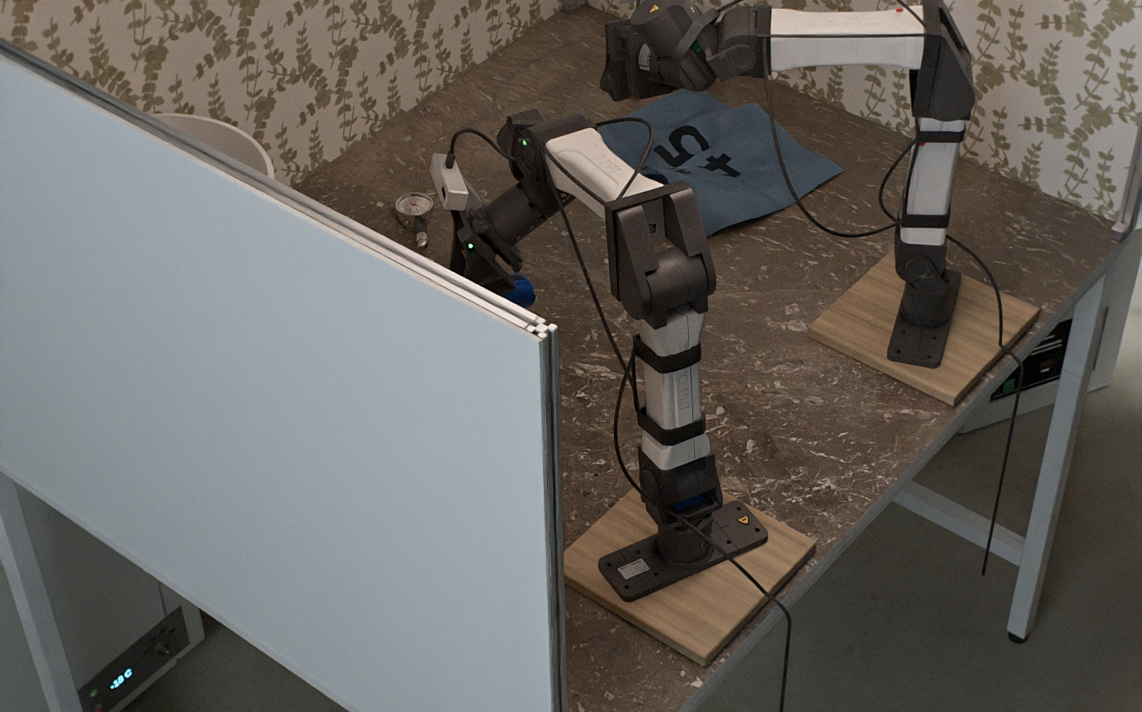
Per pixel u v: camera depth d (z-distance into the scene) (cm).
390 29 284.0
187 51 252.2
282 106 272.0
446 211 276.4
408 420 169.8
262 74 265.8
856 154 285.8
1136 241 352.9
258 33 261.6
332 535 191.5
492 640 181.8
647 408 212.5
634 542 224.9
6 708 290.7
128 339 197.2
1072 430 295.1
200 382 191.9
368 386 171.1
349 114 284.8
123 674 310.3
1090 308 278.6
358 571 192.1
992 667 325.9
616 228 198.1
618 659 214.0
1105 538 347.9
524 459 161.0
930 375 246.2
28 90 182.0
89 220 188.4
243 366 184.2
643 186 201.6
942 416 243.0
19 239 201.0
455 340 157.9
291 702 322.0
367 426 175.1
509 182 281.5
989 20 268.0
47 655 274.9
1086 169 271.1
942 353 248.9
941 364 247.7
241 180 167.2
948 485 358.5
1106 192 271.0
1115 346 370.8
